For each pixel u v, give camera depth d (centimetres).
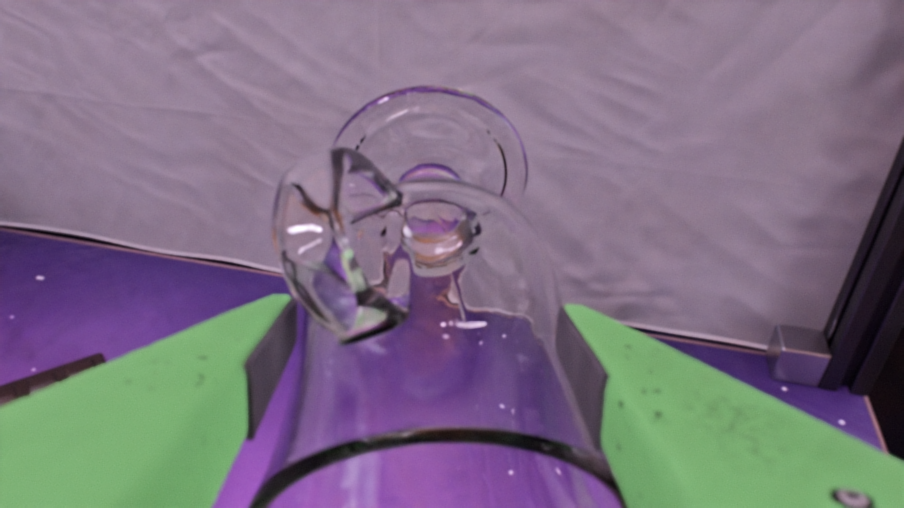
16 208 76.4
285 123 62.6
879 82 49.8
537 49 54.1
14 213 76.8
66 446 7.6
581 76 54.5
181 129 65.7
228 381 9.9
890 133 51.4
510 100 56.7
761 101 52.7
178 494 7.7
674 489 7.8
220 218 70.5
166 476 7.5
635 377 10.4
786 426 8.8
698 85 53.1
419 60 57.1
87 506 6.5
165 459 7.6
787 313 61.6
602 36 52.5
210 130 65.1
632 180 58.5
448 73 56.9
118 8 60.1
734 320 63.5
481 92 56.9
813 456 8.0
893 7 47.1
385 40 56.9
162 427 8.2
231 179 67.5
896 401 168.1
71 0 60.8
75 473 7.0
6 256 73.0
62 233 83.8
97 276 70.6
